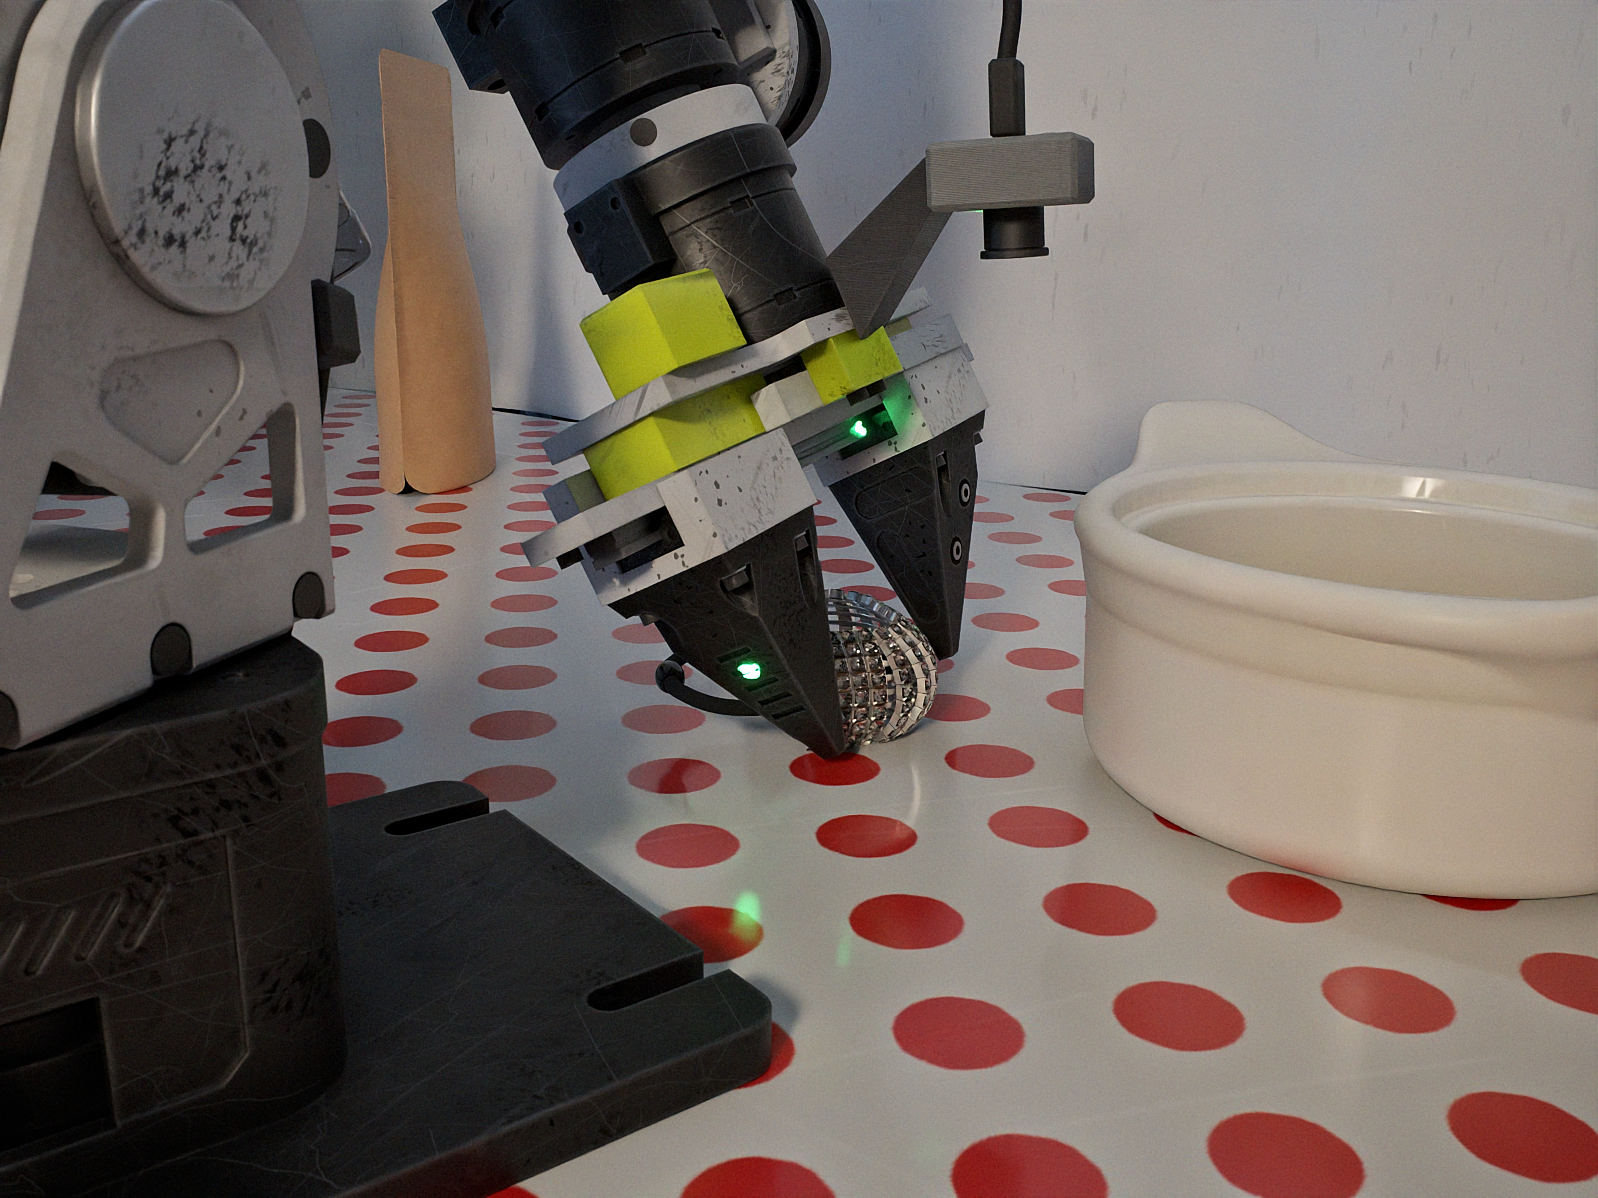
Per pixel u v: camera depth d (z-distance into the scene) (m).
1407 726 0.296
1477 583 0.414
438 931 0.271
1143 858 0.329
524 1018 0.243
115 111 0.177
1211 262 0.676
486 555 0.587
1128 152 0.684
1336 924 0.301
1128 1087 0.245
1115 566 0.336
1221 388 0.686
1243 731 0.315
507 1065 0.230
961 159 0.345
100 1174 0.200
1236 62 0.650
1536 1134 0.234
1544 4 0.572
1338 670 0.297
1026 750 0.392
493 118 0.920
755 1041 0.243
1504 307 0.604
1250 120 0.652
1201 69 0.659
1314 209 0.638
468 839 0.309
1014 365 0.733
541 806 0.351
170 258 0.189
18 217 0.171
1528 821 0.297
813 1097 0.241
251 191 0.202
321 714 0.212
